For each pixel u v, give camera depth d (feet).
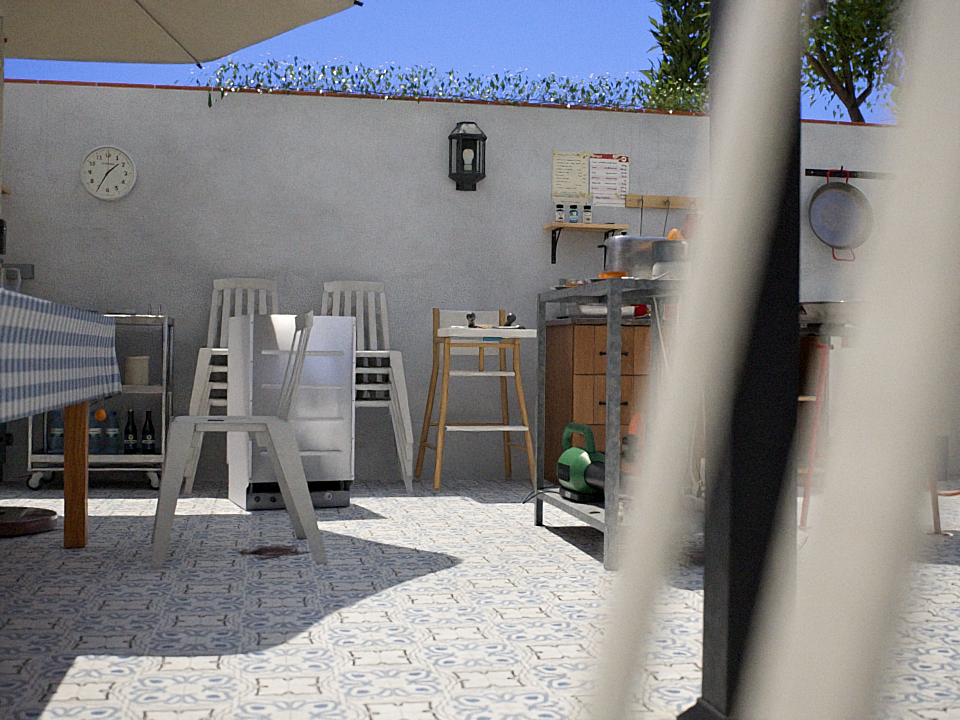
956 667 8.158
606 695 0.720
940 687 7.649
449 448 20.548
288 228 20.035
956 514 16.490
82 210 19.417
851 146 21.919
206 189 19.784
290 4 15.228
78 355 10.870
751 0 0.725
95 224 19.456
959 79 0.511
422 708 7.122
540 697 7.388
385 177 20.334
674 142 21.284
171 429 11.819
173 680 7.630
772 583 6.365
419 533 14.236
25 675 7.659
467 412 20.604
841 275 21.885
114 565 11.739
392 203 20.357
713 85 6.627
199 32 16.833
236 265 19.878
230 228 19.858
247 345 16.010
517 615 9.758
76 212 19.399
